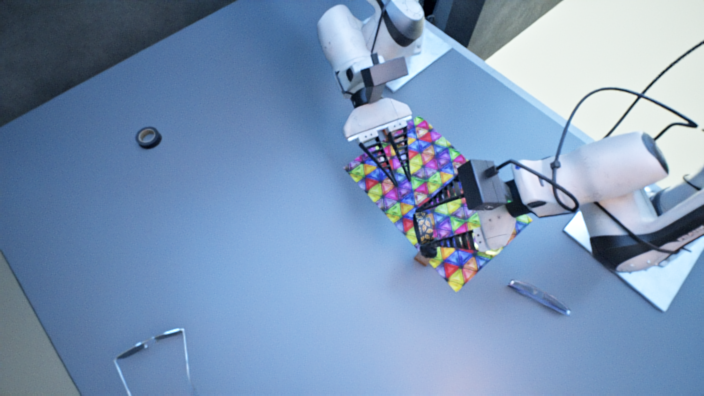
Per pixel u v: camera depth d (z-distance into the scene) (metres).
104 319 0.789
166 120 1.024
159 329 0.785
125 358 0.757
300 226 0.901
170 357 0.762
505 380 0.766
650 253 0.517
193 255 0.859
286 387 0.746
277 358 0.769
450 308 0.828
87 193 0.918
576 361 0.788
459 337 0.801
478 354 0.787
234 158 0.978
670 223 0.488
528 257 0.887
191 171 0.956
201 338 0.780
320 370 0.762
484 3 1.585
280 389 0.744
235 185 0.943
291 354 0.773
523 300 0.841
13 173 0.934
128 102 1.047
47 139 0.983
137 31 1.453
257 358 0.768
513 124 1.063
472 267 0.870
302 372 0.759
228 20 1.209
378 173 0.973
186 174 0.952
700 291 0.865
